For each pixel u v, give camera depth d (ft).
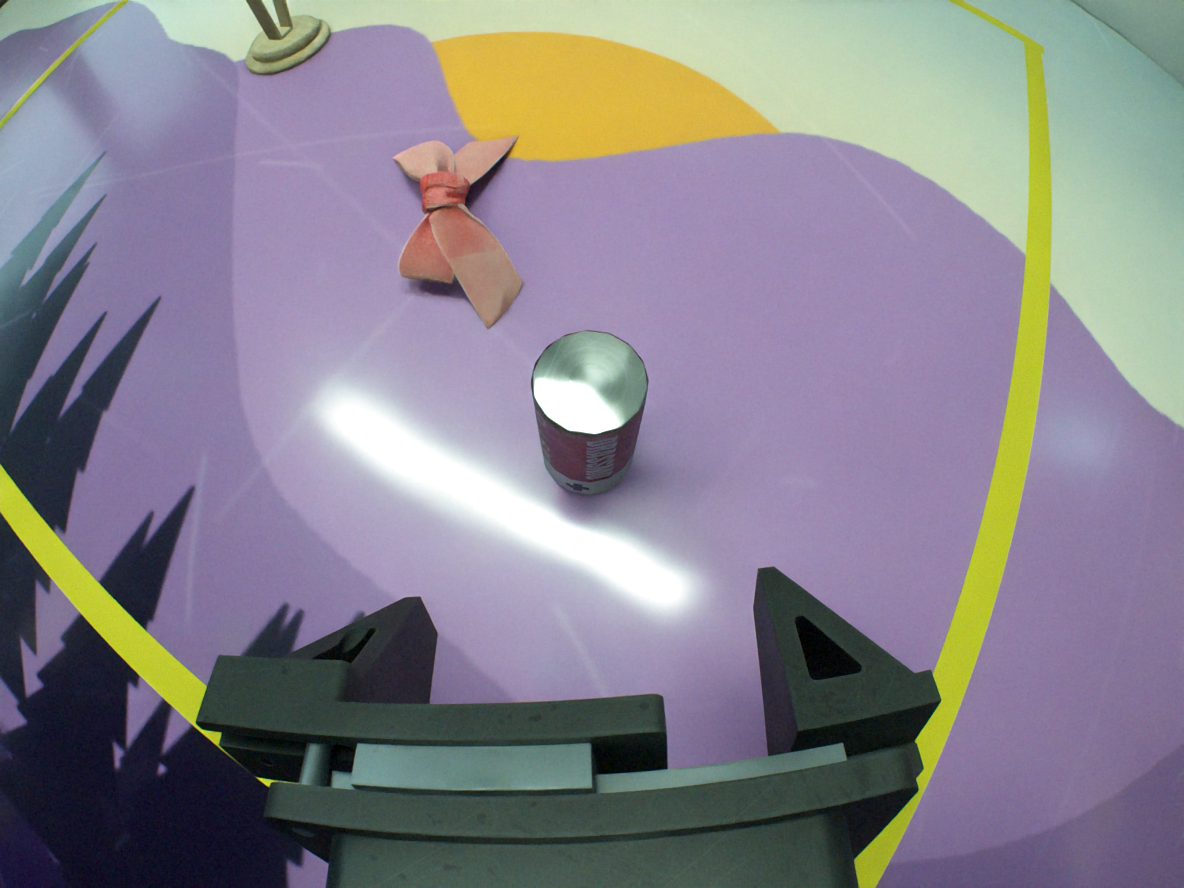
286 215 0.922
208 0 1.226
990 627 0.706
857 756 0.405
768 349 0.839
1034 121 1.064
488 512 0.761
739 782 0.274
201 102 1.047
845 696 0.383
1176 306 0.907
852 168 0.965
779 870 0.244
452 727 0.316
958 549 0.744
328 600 0.720
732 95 1.020
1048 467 0.783
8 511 0.740
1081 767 0.625
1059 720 0.654
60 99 1.126
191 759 0.638
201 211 0.934
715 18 1.114
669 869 0.253
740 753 0.663
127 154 1.006
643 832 0.260
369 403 0.808
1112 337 0.868
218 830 0.607
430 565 0.738
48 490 0.756
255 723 0.319
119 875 0.560
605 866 0.258
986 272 0.900
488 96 1.011
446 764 0.306
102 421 0.797
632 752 0.320
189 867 0.582
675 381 0.821
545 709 0.321
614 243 0.895
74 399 0.810
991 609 0.713
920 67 1.095
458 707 0.326
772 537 0.752
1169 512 0.755
